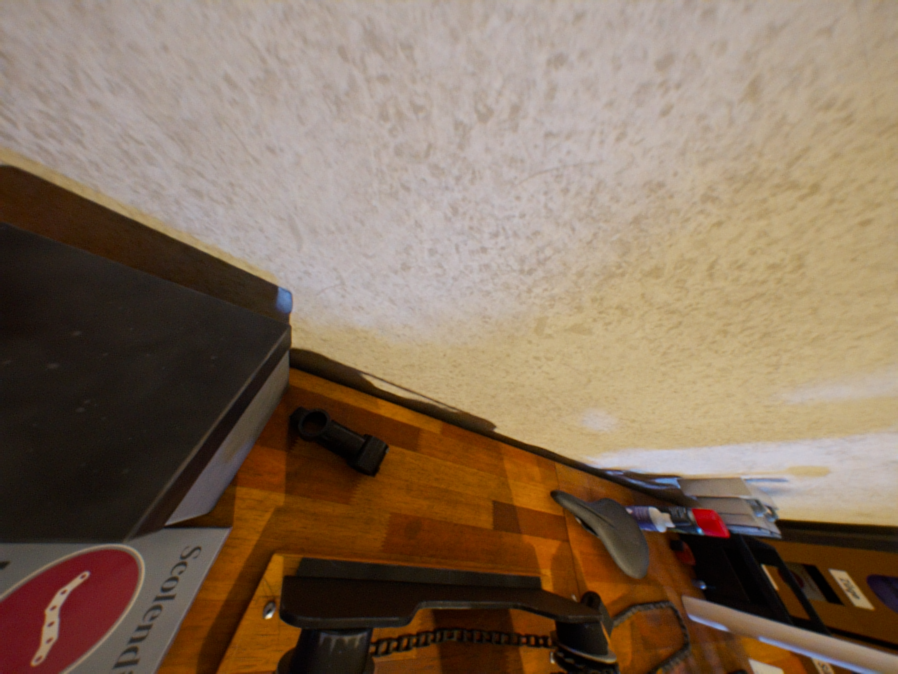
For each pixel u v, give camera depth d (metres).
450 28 0.096
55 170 0.170
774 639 0.414
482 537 0.349
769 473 0.460
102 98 0.131
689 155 0.115
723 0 0.083
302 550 0.239
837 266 0.146
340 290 0.226
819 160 0.110
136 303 0.151
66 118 0.142
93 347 0.130
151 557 0.179
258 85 0.118
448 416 0.462
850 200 0.120
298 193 0.158
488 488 0.399
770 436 0.338
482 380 0.327
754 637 0.432
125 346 0.137
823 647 0.378
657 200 0.132
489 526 0.364
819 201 0.122
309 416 0.290
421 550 0.297
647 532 0.585
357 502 0.286
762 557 0.669
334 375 0.383
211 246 0.205
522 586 0.323
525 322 0.224
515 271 0.182
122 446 0.117
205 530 0.200
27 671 0.137
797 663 0.644
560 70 0.100
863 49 0.086
